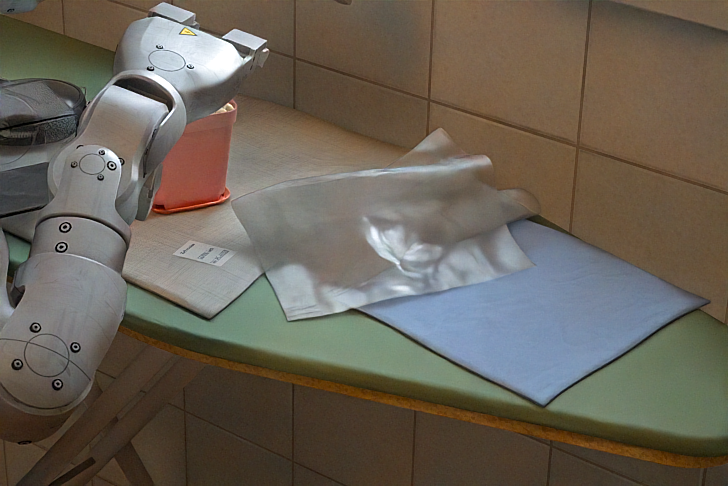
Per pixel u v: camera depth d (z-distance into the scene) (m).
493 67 1.501
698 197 1.424
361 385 1.202
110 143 1.119
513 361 1.209
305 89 1.643
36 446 2.134
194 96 1.182
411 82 1.562
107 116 1.122
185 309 1.265
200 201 1.401
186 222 1.381
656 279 1.315
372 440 1.767
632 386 1.189
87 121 1.124
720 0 1.306
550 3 1.441
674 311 1.274
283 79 1.655
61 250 1.068
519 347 1.227
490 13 1.481
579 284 1.308
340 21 1.586
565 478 1.627
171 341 1.245
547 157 1.502
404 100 1.575
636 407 1.166
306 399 1.804
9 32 1.730
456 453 1.702
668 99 1.407
